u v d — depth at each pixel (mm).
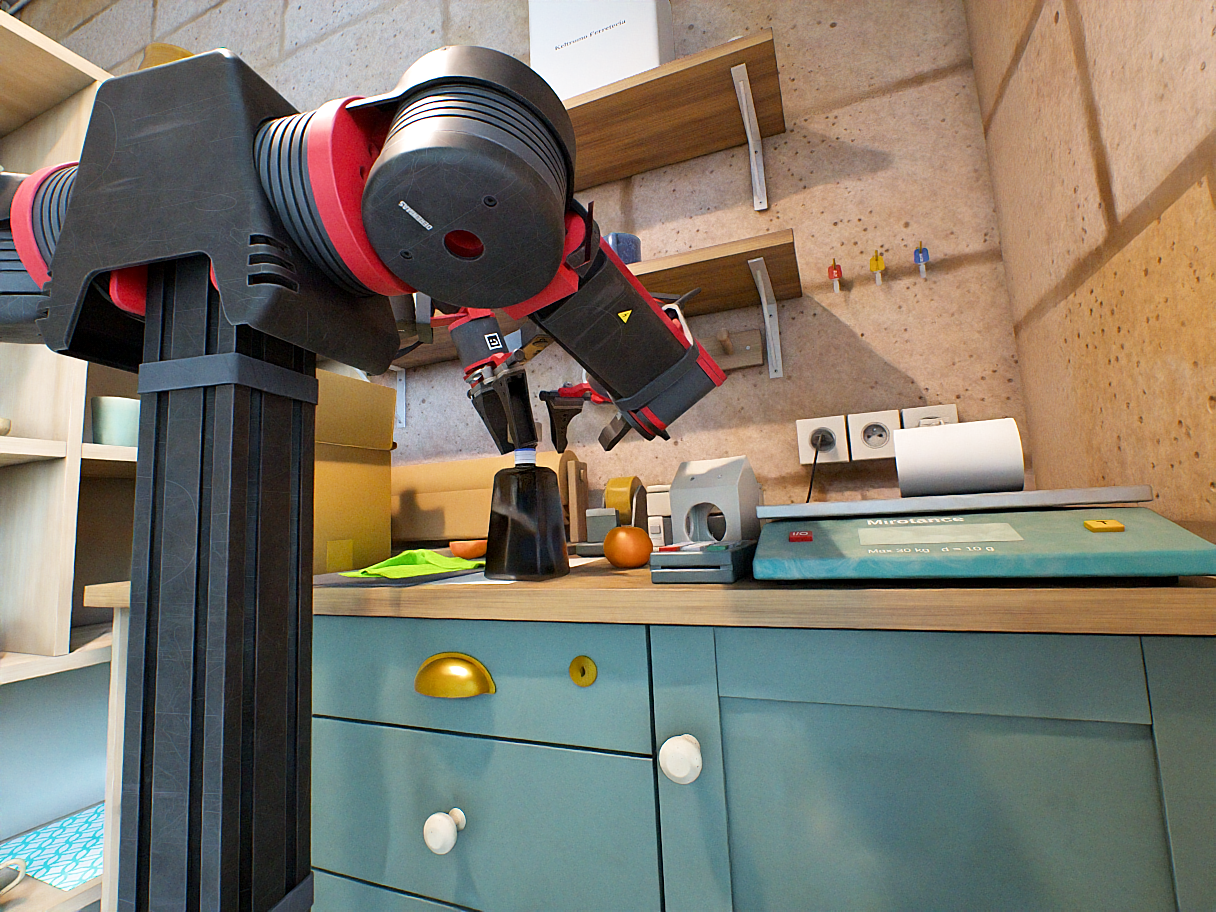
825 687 454
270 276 301
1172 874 365
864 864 435
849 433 957
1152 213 522
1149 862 372
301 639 318
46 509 847
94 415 952
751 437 1065
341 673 646
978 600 403
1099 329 641
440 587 592
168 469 287
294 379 325
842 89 1064
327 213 271
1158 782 374
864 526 504
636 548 686
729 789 479
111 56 2116
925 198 989
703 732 487
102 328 320
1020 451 506
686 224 1155
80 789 1061
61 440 849
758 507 564
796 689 462
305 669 319
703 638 495
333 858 625
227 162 270
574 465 1081
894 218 1006
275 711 296
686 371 413
